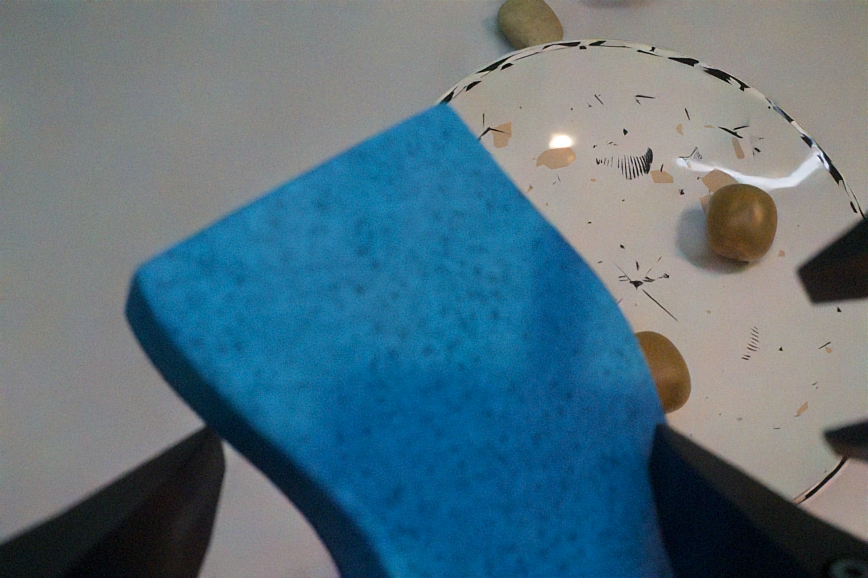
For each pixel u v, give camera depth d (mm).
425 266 114
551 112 460
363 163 113
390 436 104
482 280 118
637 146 469
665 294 438
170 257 95
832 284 90
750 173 459
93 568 81
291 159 473
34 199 446
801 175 446
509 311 119
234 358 96
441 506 105
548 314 123
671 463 113
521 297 121
